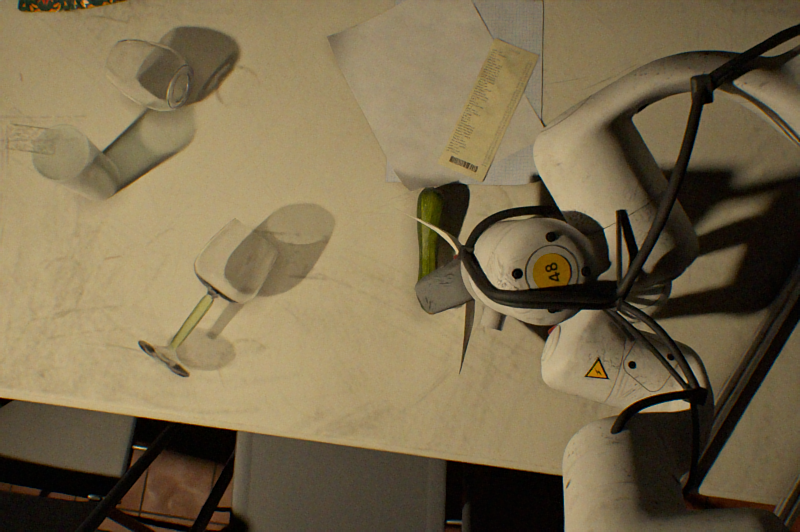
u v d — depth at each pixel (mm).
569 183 568
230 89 1195
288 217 1151
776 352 1071
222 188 1166
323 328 1116
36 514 1212
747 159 1124
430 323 1108
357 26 1199
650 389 720
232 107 1189
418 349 1102
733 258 1099
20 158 1195
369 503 1359
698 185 1122
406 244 1132
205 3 1226
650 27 1172
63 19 1236
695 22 1169
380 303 1118
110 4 1236
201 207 1162
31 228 1173
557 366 731
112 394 1117
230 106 1190
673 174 525
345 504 1361
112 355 1128
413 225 1137
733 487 1041
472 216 1134
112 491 1265
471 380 1090
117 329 1135
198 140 1183
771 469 1043
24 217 1177
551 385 747
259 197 1160
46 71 1220
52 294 1151
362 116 1174
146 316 1136
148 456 1372
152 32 1222
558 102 1158
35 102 1212
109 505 1237
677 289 1095
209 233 1154
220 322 1127
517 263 553
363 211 1145
